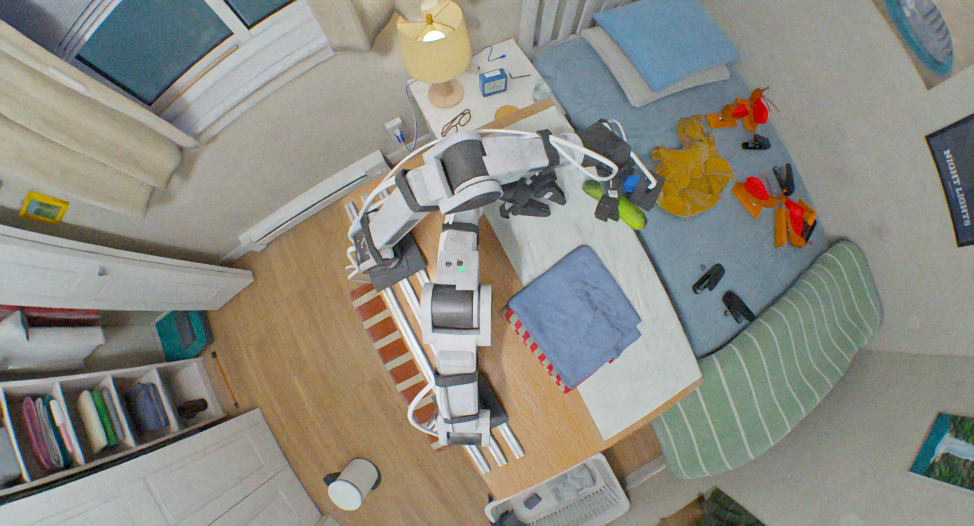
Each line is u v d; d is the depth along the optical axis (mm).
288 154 1159
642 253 766
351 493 1210
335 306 1595
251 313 1583
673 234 1098
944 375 443
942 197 453
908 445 427
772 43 966
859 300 876
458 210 441
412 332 736
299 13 717
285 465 1427
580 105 1157
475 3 917
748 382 893
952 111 301
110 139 450
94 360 904
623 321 728
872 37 501
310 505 1395
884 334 873
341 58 878
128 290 838
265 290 1600
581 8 1134
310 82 896
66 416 476
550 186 631
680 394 725
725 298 1040
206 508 790
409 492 1472
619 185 595
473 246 470
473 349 429
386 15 737
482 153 425
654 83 971
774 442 824
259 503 1083
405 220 463
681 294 1074
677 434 1036
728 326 1058
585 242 771
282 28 729
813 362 891
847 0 511
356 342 1573
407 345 740
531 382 731
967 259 370
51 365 548
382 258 566
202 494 820
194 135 726
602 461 1232
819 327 914
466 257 454
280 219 1475
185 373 1447
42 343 434
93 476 385
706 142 1064
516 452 690
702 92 1180
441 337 431
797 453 881
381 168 1556
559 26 1209
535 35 1214
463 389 455
